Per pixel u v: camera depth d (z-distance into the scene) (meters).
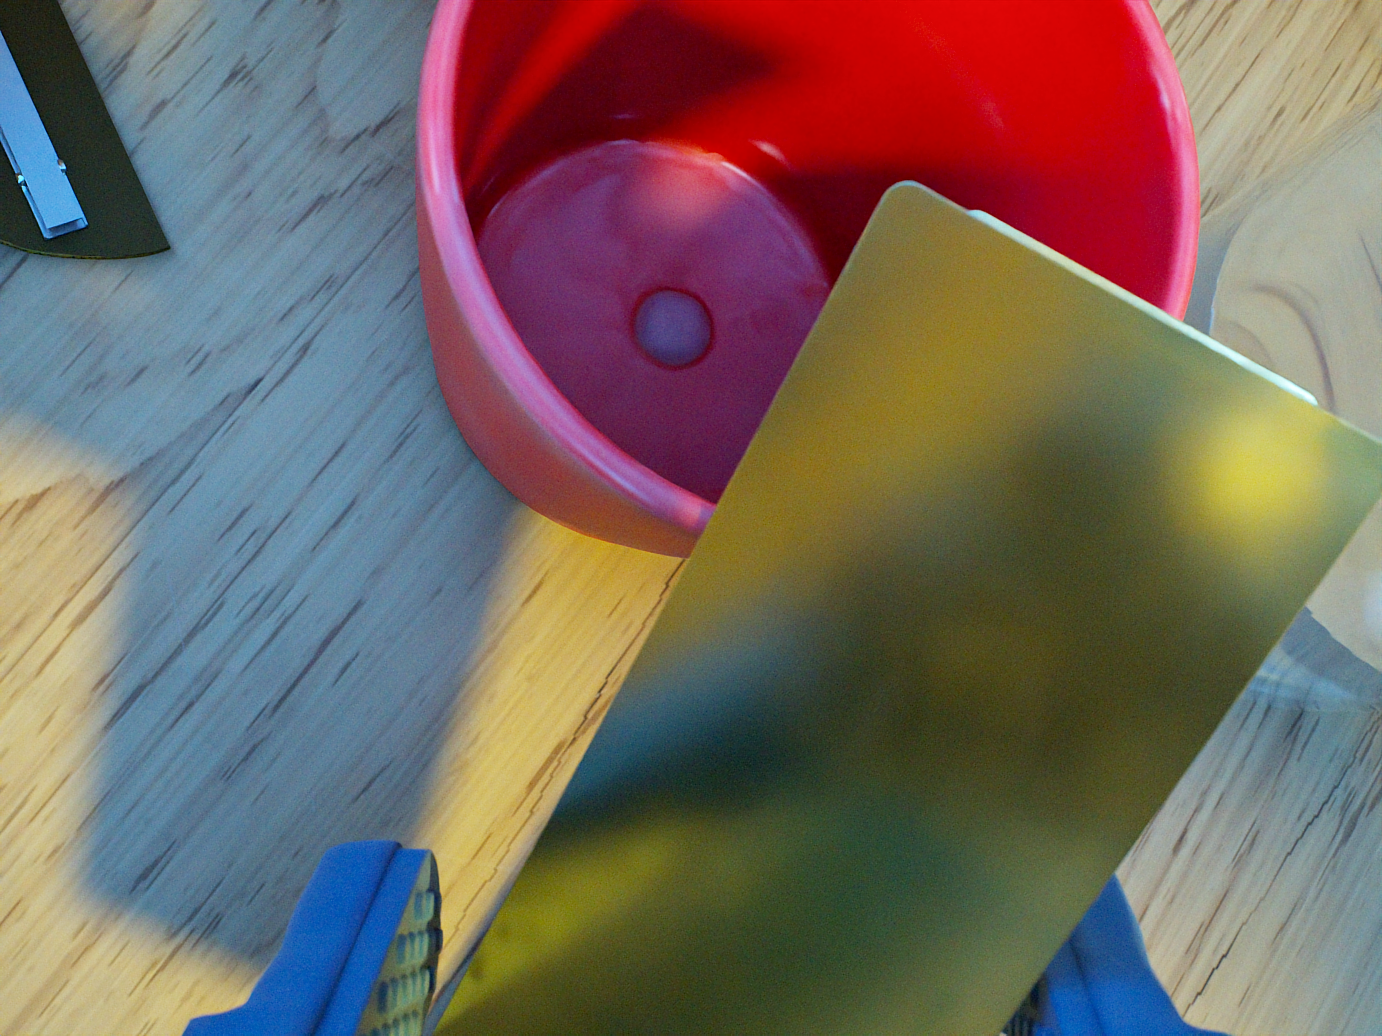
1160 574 0.135
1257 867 0.327
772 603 0.146
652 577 0.302
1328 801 0.335
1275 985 0.324
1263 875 0.327
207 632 0.278
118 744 0.271
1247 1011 0.321
